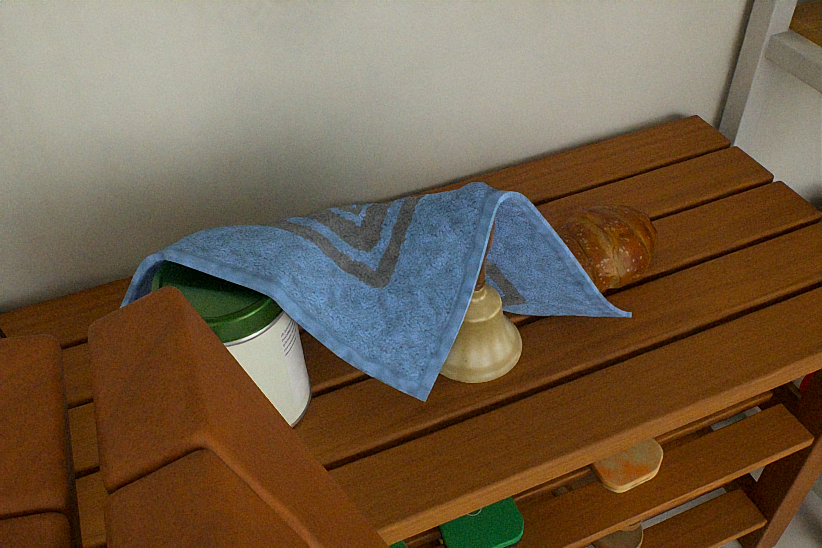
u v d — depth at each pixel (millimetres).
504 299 627
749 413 1032
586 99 820
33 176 635
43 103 600
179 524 113
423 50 703
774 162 1023
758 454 772
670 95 865
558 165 814
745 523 899
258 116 681
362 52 680
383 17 666
